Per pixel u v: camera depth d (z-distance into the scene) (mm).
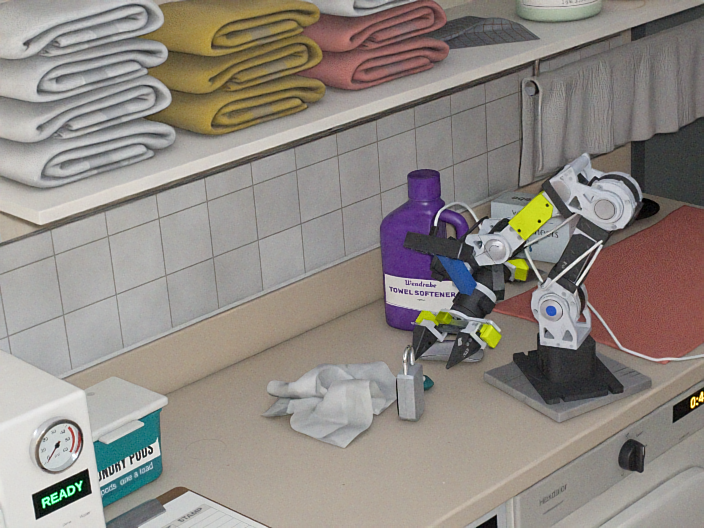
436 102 2780
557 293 2302
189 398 2439
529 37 2469
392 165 2734
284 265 2597
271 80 2122
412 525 2028
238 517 2067
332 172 2629
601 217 2218
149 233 2370
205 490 2155
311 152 2582
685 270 2796
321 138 2591
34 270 2232
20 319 2234
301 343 2613
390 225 2568
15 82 1839
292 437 2289
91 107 1903
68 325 2299
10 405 1713
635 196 2219
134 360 2393
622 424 2310
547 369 2355
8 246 2190
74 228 2266
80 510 1774
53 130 1872
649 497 2495
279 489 2143
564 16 2555
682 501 2527
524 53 2379
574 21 2562
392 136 2717
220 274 2497
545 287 2293
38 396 1730
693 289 2710
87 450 1761
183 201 2405
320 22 2253
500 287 2361
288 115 2125
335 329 2659
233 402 2415
